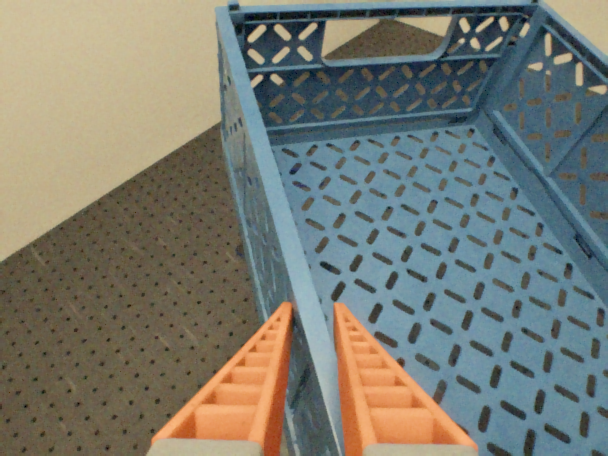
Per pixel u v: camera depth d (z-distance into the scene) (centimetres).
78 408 54.3
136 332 60.7
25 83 58.6
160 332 60.5
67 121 65.9
